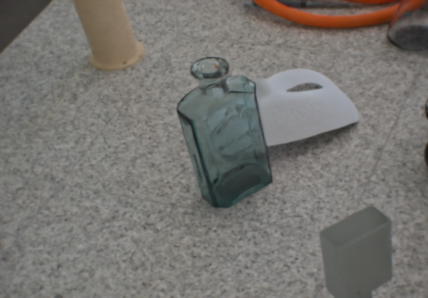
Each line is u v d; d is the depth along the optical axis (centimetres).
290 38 110.2
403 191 88.6
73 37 116.5
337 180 90.9
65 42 115.9
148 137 99.7
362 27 110.0
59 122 103.7
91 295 83.8
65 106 105.8
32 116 105.2
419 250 82.8
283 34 111.0
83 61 112.2
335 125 94.4
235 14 115.7
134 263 86.0
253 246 85.7
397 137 94.5
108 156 98.1
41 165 98.5
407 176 90.0
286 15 111.4
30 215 92.8
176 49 111.6
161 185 93.6
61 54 114.0
